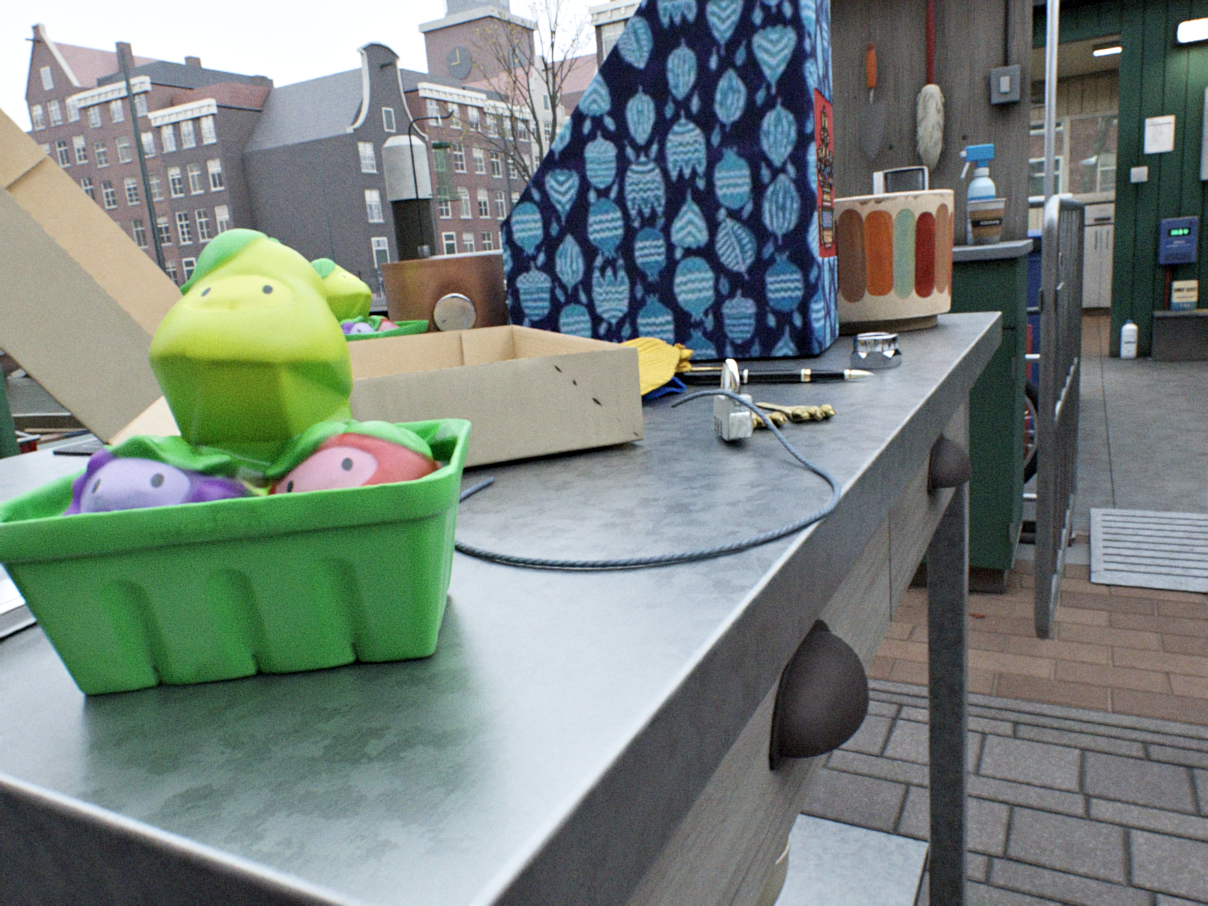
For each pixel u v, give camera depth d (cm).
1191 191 563.6
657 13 71.4
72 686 23.1
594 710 19.5
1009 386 219.8
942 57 249.8
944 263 86.4
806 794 42.2
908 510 65.5
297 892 14.7
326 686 21.8
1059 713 176.6
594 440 45.0
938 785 106.8
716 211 73.3
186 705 21.5
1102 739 166.7
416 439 24.7
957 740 104.4
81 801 17.8
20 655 25.5
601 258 77.8
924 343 76.8
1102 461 352.5
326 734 19.5
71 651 21.8
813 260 71.8
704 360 78.5
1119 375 533.7
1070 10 571.8
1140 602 223.2
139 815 17.1
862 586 52.0
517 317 82.1
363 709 20.5
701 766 21.8
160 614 21.6
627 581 27.1
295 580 21.5
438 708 20.3
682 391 61.5
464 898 14.1
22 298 35.7
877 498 40.0
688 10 70.5
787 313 73.1
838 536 33.6
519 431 43.7
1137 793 150.6
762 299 73.5
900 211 83.0
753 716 34.9
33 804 18.3
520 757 17.9
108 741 20.1
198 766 18.7
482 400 42.8
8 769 19.2
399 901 14.1
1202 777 153.1
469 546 30.9
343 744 19.0
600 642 23.0
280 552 21.1
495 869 14.7
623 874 18.1
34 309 35.9
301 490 22.8
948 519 99.2
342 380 25.5
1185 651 196.7
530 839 15.4
